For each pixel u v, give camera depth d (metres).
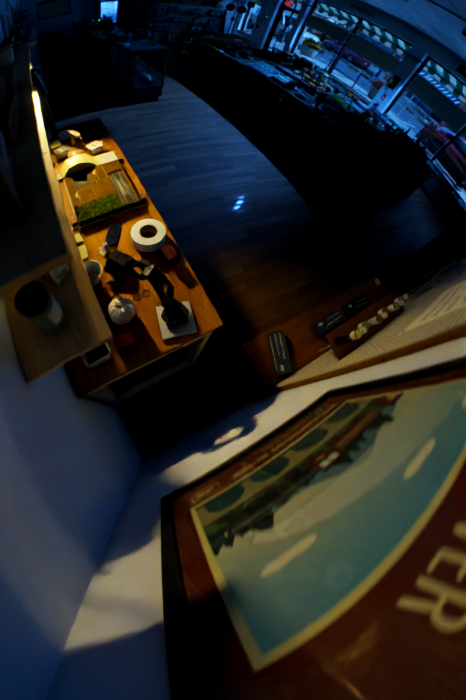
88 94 2.502
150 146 2.376
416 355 0.553
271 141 2.908
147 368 1.823
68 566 0.268
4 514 0.215
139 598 0.221
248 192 2.479
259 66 2.234
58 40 2.687
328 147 2.318
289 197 2.615
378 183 2.542
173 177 2.310
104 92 2.576
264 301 2.175
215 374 1.931
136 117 2.495
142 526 0.469
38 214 0.250
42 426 0.472
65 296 0.544
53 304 0.452
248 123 2.941
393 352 0.643
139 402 1.755
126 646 0.138
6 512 0.221
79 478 0.520
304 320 1.727
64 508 0.374
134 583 0.258
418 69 2.256
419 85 2.555
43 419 0.494
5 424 0.329
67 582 0.238
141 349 0.956
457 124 2.530
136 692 0.080
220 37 2.940
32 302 0.402
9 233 0.235
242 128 2.859
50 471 0.405
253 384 1.712
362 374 0.731
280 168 2.746
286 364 1.549
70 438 0.603
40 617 0.145
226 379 1.940
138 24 3.381
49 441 0.470
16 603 0.132
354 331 1.038
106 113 2.422
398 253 2.919
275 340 1.569
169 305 0.978
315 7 2.313
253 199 2.466
